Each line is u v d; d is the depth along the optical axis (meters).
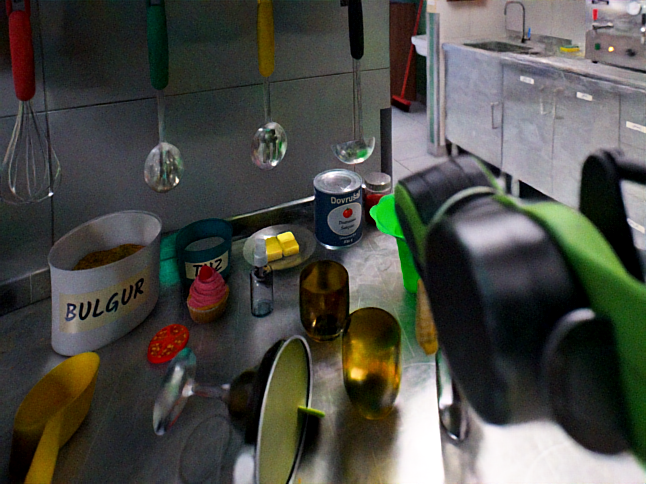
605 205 0.302
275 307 0.760
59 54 0.808
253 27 0.943
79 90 0.825
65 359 0.702
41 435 0.590
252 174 0.970
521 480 0.552
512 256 0.262
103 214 0.860
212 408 0.610
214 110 0.926
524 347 0.239
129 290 0.716
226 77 0.930
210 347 0.690
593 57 2.468
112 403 0.634
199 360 0.672
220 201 0.948
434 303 0.310
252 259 0.863
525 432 0.588
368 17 1.052
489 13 3.462
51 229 0.830
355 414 0.594
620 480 0.571
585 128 2.273
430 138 3.436
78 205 0.842
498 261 0.259
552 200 2.758
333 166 1.048
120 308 0.711
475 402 0.264
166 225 0.908
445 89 3.308
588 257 0.256
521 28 3.395
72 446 0.605
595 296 0.253
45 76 0.803
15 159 0.797
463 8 3.359
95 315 0.697
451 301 0.284
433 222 0.308
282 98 0.983
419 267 0.427
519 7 3.401
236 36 0.930
